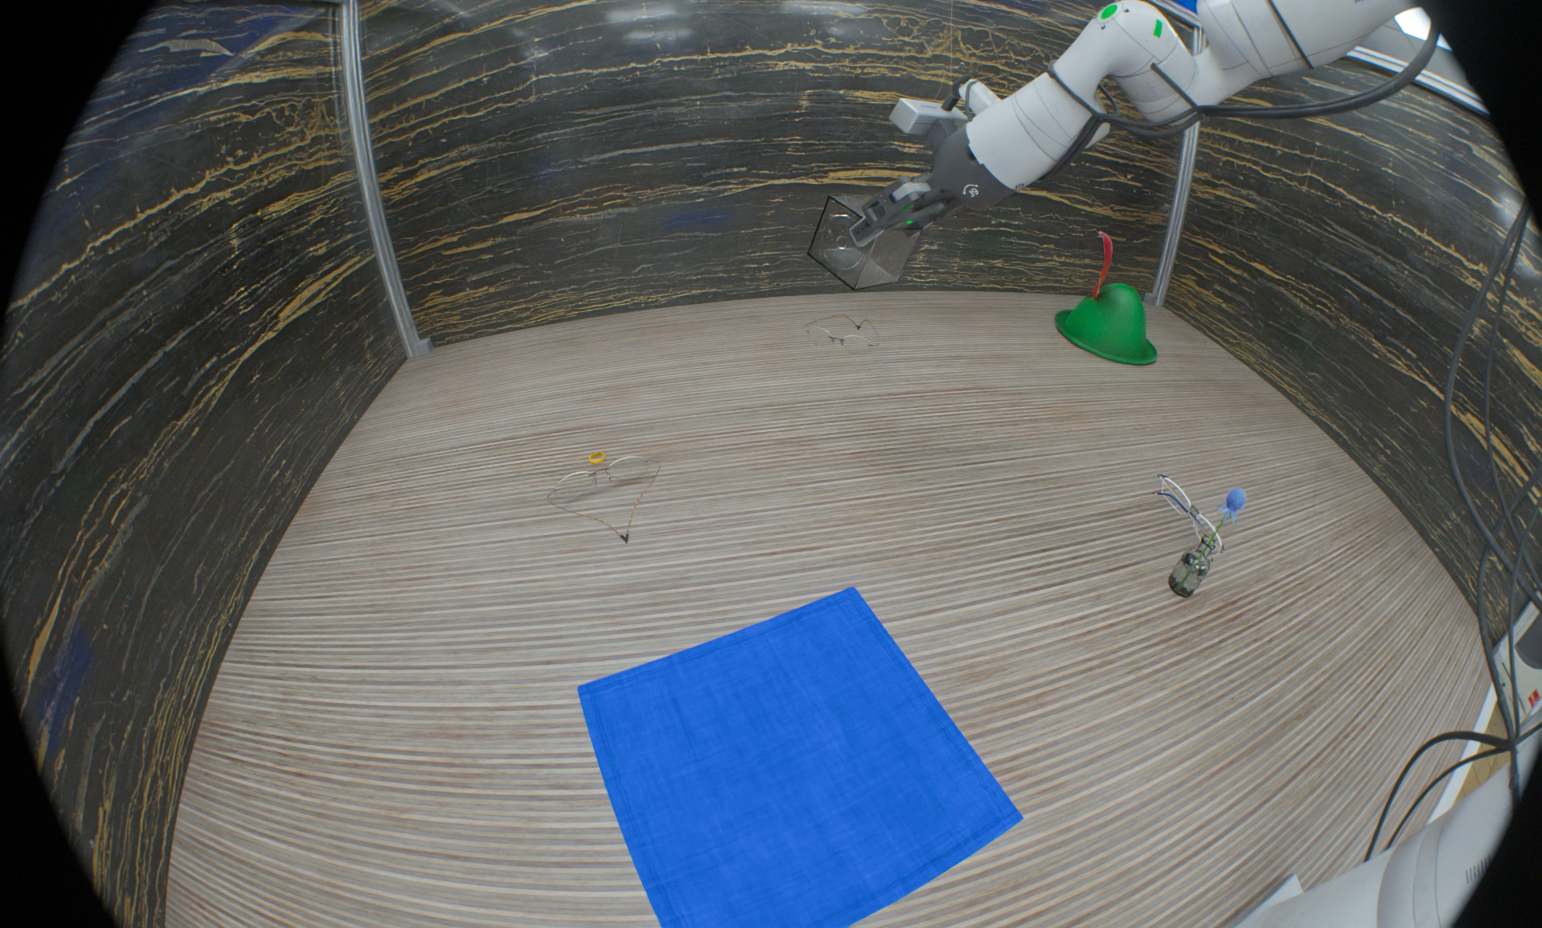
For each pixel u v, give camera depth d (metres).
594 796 0.338
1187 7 1.543
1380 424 0.569
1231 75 0.184
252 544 0.466
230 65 0.250
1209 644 0.411
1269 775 0.291
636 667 0.428
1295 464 0.639
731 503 0.586
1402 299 0.451
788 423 0.705
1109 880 0.266
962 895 0.278
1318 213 0.600
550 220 0.878
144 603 0.253
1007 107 0.326
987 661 0.426
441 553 0.525
